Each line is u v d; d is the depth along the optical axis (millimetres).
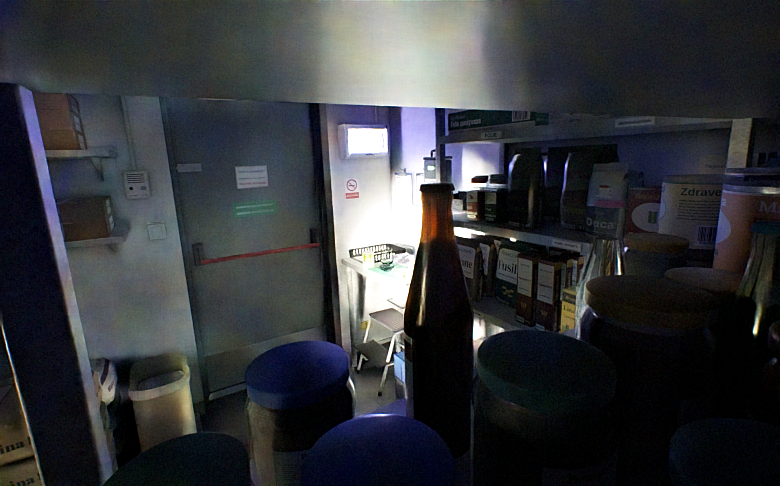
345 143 2648
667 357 278
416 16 145
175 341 2395
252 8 132
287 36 162
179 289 2362
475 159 2194
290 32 158
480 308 1692
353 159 2824
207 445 222
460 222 1695
